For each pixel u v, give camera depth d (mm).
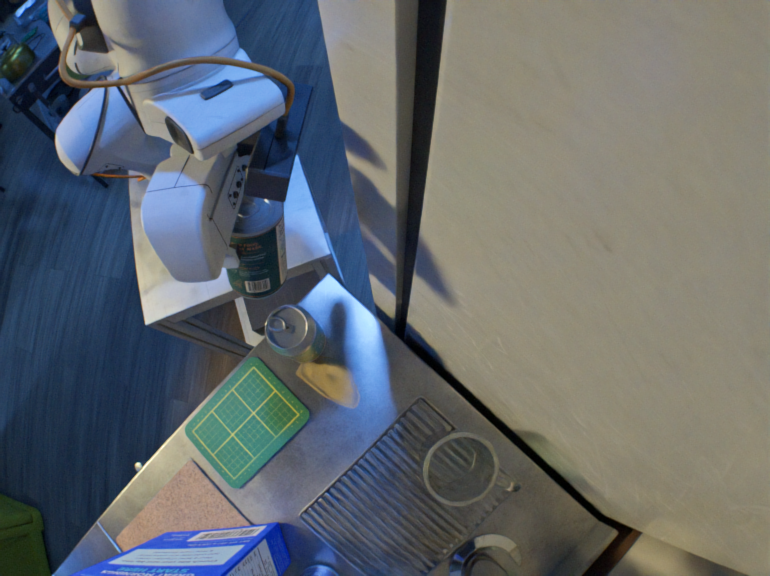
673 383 160
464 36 110
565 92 100
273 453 594
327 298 652
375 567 527
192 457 596
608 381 219
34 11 1042
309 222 764
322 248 750
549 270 186
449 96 143
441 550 531
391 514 566
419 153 221
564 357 247
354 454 594
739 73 51
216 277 296
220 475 586
